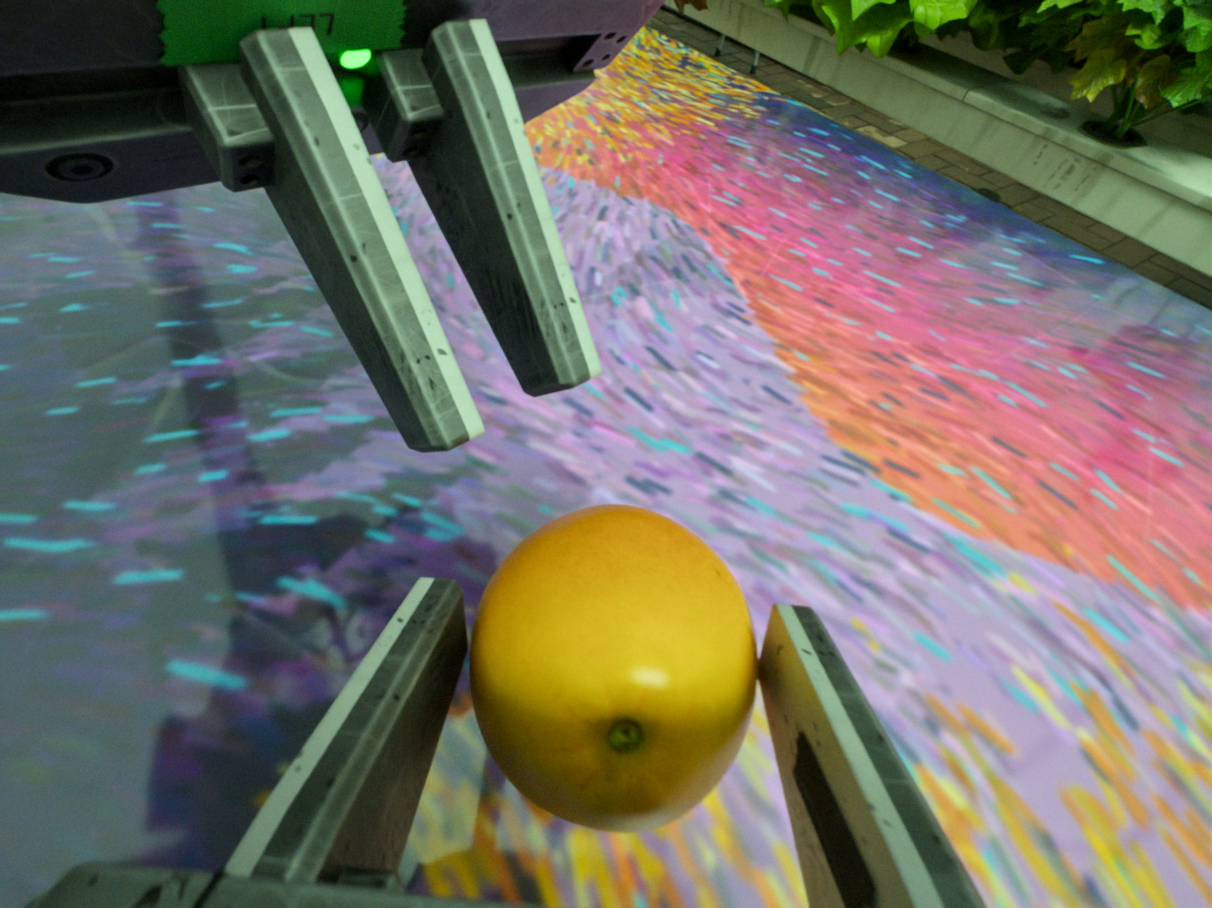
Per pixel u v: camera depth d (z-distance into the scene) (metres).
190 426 0.226
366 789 0.067
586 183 0.380
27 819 0.143
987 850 0.153
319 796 0.062
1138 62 0.471
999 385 0.276
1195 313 0.328
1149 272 1.730
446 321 0.278
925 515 0.222
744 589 0.197
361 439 0.227
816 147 0.443
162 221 0.316
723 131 0.451
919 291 0.323
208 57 0.069
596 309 0.292
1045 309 0.320
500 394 0.249
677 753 0.085
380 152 0.114
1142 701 0.181
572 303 0.097
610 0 0.095
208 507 0.203
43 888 0.135
